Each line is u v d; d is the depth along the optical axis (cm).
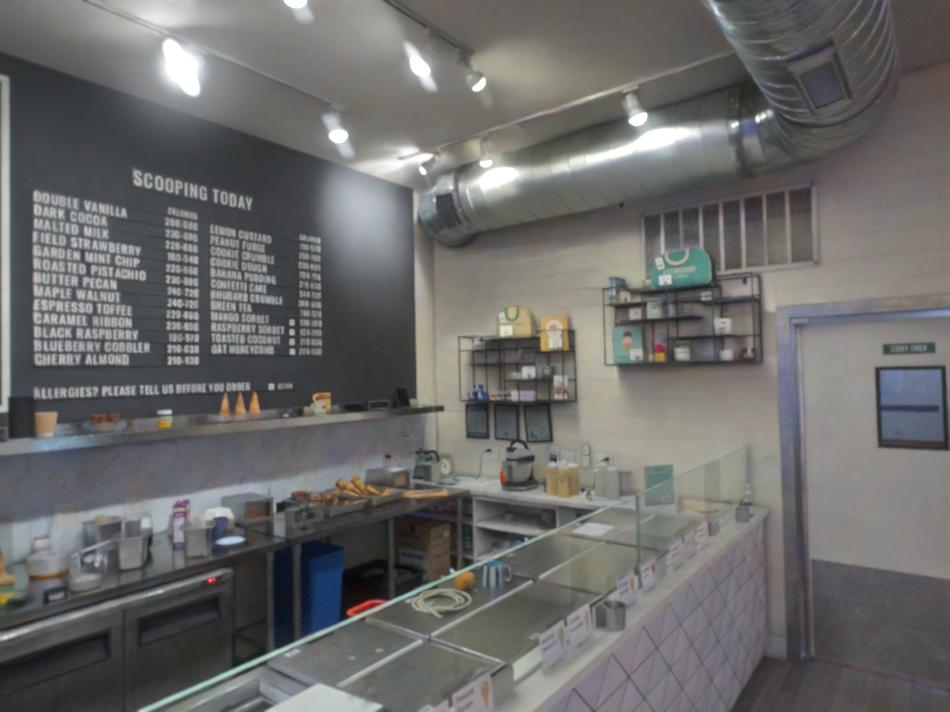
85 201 320.1
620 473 414.3
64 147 313.6
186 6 261.3
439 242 522.8
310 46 295.1
